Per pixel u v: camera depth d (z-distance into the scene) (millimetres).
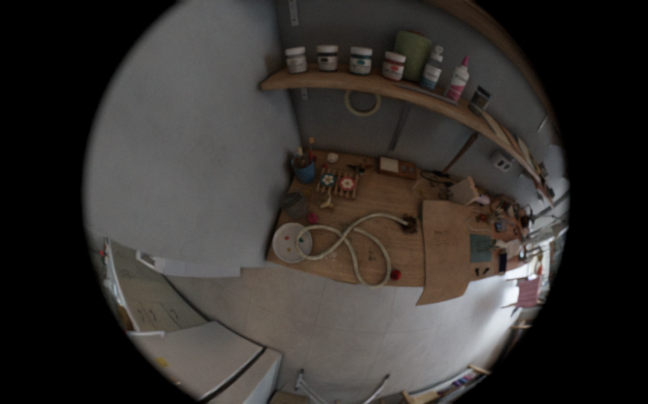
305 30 205
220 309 860
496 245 277
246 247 334
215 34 82
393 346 687
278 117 376
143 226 78
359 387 455
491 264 322
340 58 273
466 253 374
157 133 84
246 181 305
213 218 217
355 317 870
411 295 906
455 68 139
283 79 233
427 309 813
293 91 393
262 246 422
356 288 987
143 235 76
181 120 115
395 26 151
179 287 889
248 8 85
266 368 441
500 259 317
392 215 479
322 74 233
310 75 233
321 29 201
